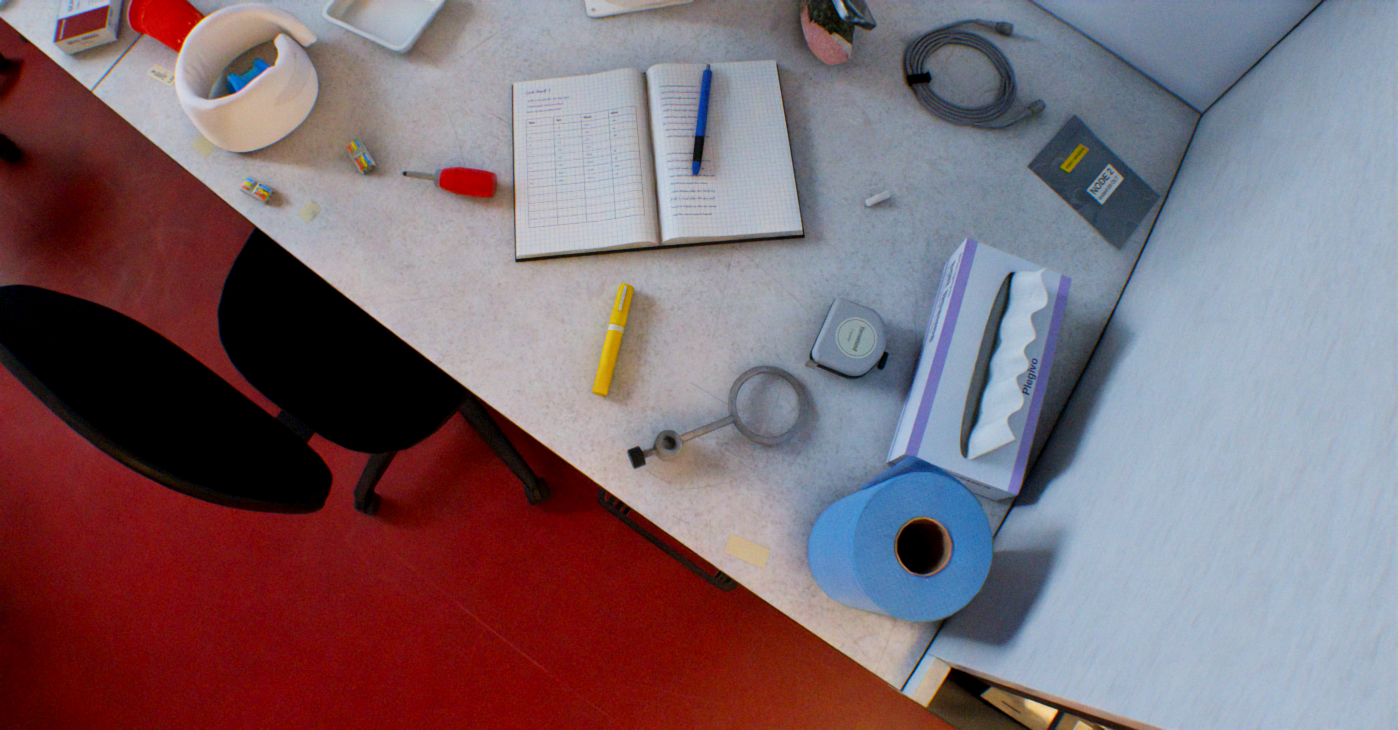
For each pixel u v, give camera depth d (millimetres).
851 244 848
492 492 1671
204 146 883
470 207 859
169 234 1826
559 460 1688
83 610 1590
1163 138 886
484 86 898
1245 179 653
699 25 919
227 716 1540
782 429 798
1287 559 332
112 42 928
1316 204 493
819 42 855
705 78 872
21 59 1980
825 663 1581
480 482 1676
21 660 1556
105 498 1658
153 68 914
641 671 1578
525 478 1588
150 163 1879
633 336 822
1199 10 779
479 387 808
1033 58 912
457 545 1642
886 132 883
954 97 896
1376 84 486
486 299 832
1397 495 283
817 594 756
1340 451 337
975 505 580
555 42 913
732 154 859
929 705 728
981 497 776
